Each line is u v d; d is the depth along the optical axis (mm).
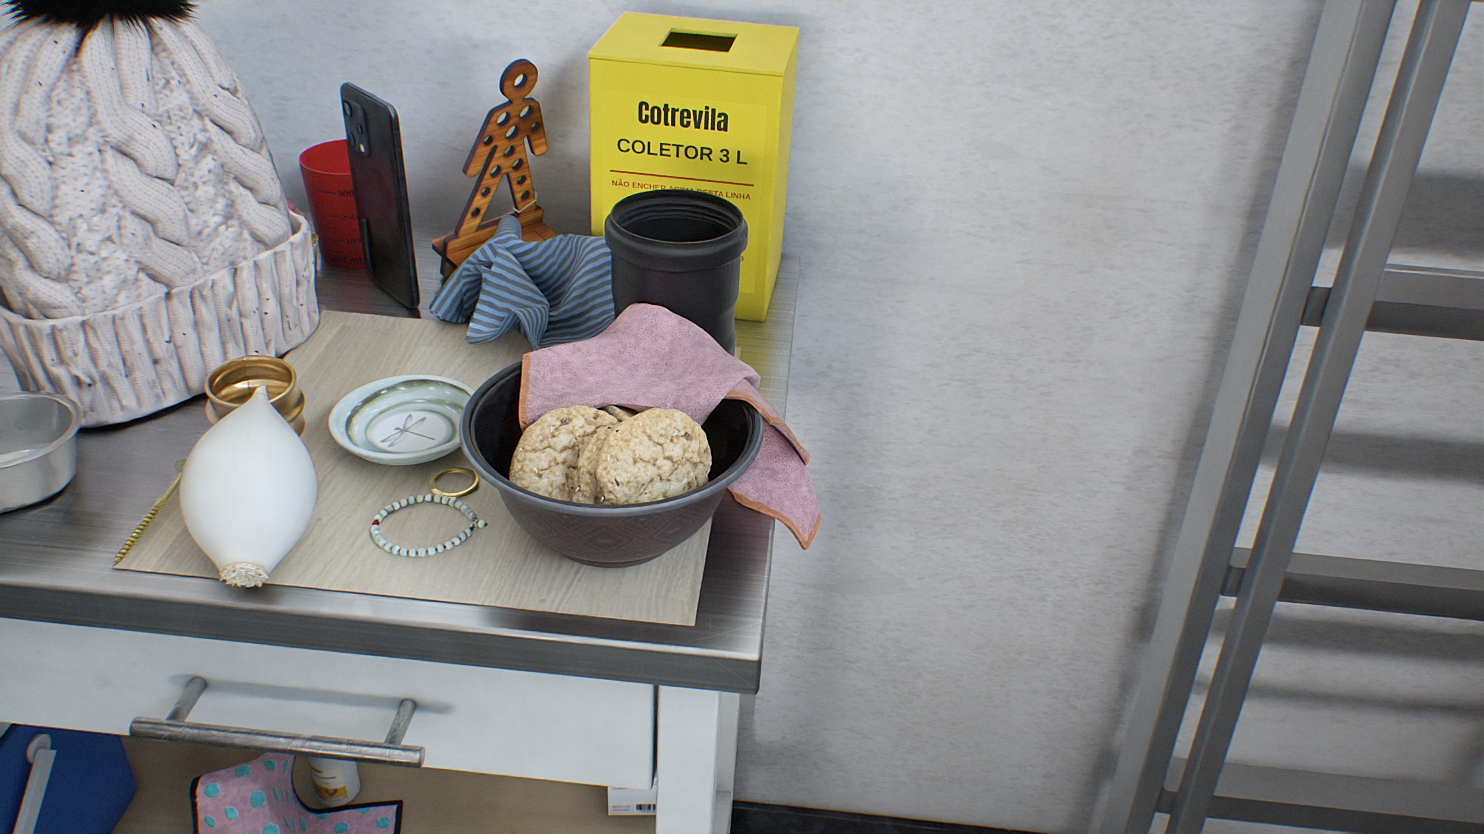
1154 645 1018
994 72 960
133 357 738
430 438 746
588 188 1046
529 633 618
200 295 756
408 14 975
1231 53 935
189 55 712
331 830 1267
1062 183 1006
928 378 1123
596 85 834
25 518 674
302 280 830
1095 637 1284
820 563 1260
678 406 669
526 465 634
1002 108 975
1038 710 1353
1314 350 826
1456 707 1295
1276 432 1123
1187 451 1143
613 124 848
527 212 980
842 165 1014
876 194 1026
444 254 938
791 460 736
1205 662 1290
